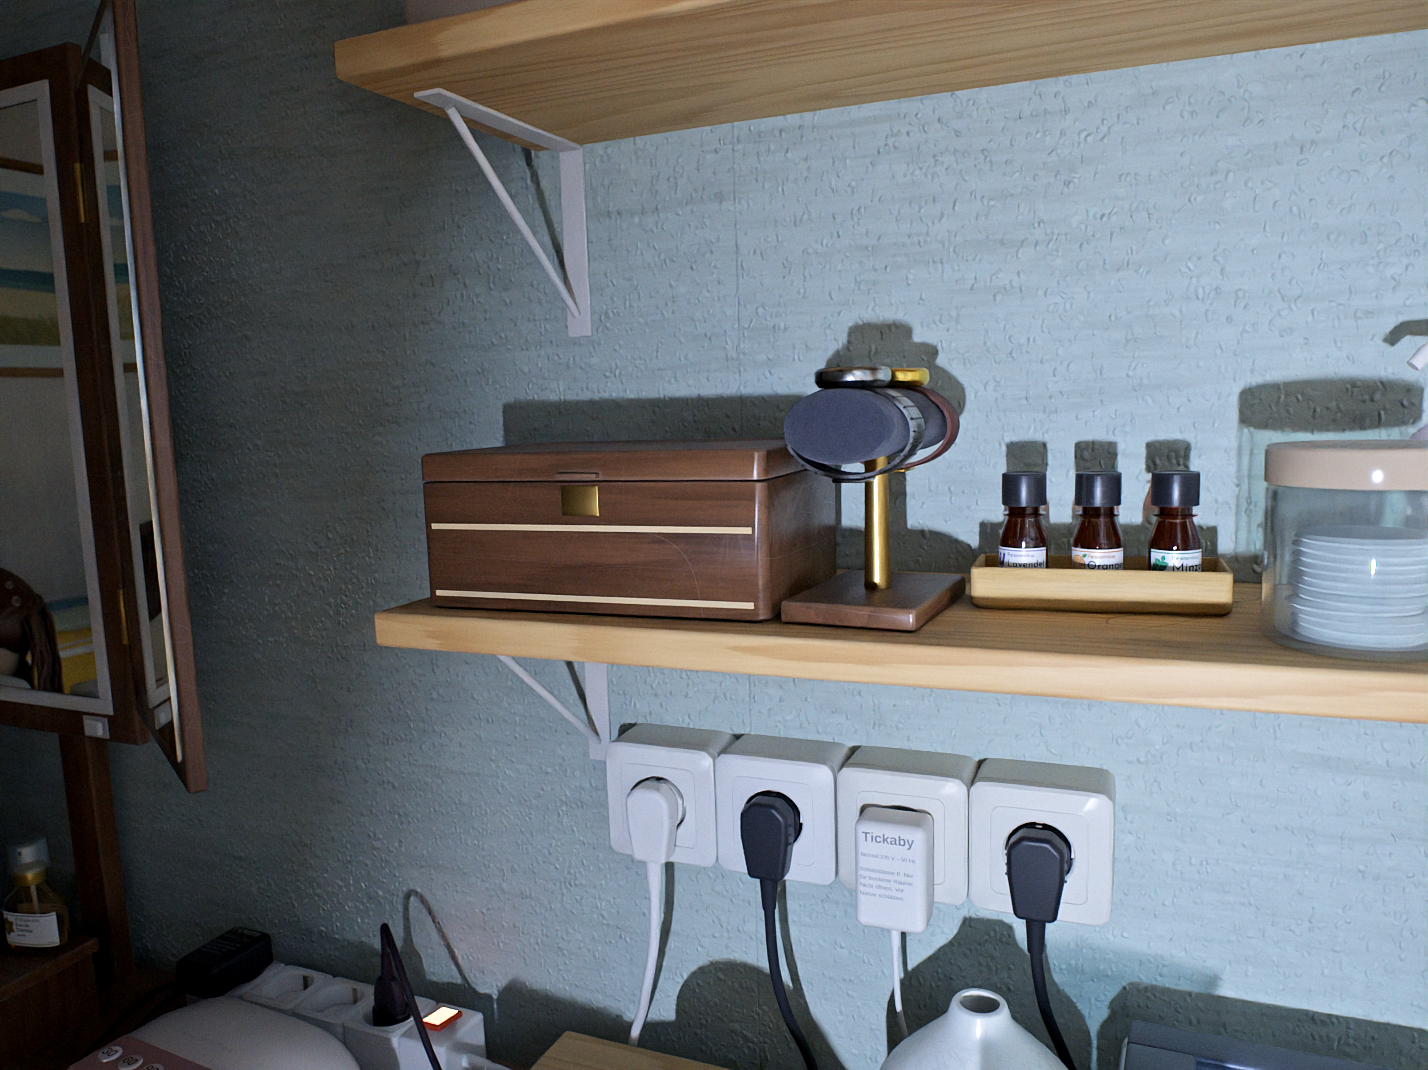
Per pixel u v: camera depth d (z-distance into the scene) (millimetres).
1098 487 528
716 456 521
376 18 773
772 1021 753
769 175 672
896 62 560
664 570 540
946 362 644
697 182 692
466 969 860
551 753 798
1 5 930
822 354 674
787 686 714
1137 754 630
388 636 588
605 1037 814
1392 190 541
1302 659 422
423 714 842
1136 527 613
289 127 818
